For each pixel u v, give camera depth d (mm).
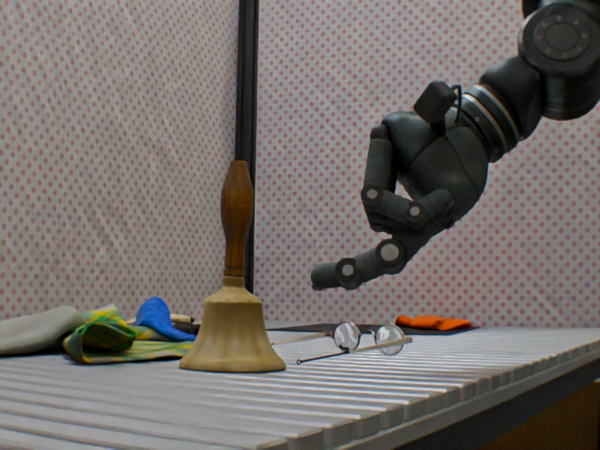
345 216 1614
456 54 1533
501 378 669
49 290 1254
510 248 1465
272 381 594
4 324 802
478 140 676
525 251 1452
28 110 1223
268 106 1707
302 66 1678
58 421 402
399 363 747
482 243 1489
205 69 1618
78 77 1316
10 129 1192
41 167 1245
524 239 1455
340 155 1627
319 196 1641
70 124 1300
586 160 1413
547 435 3114
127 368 658
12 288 1190
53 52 1267
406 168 669
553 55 671
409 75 1573
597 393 3041
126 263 1410
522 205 1460
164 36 1508
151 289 1466
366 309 1581
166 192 1508
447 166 656
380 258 671
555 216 1432
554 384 883
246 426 399
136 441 351
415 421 504
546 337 1139
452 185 657
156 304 970
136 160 1438
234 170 690
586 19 678
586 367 1050
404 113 672
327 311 1617
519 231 1460
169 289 1509
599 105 1408
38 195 1239
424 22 1566
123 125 1410
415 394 530
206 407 459
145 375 612
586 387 3062
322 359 782
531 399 794
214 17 1646
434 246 1529
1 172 1176
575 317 1404
